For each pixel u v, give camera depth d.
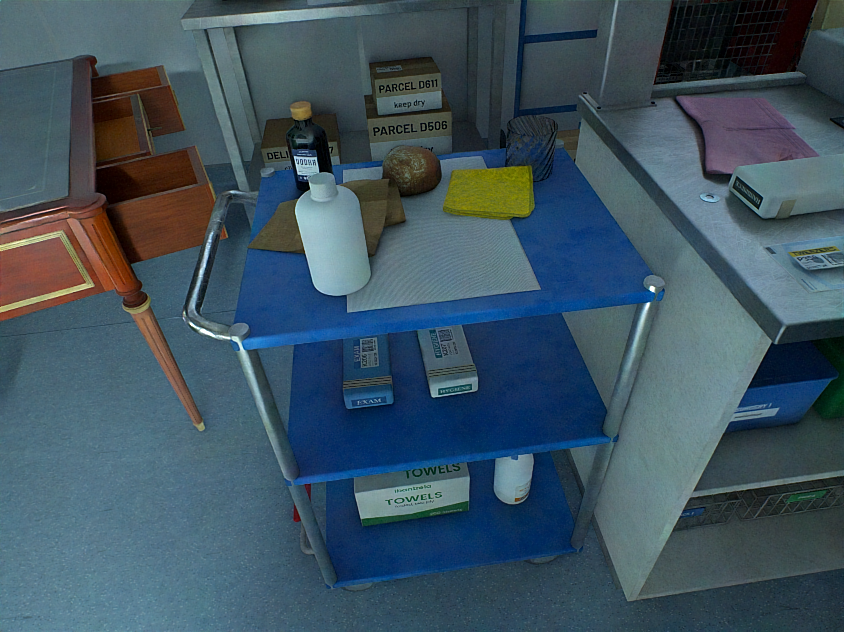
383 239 0.811
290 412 0.974
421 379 1.017
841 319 0.578
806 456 0.912
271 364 1.809
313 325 0.681
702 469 0.811
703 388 0.758
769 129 0.904
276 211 0.870
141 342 1.914
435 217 0.849
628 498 1.063
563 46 2.495
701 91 1.027
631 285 0.711
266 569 1.313
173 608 1.256
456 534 1.208
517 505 1.252
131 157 1.382
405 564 1.165
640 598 1.130
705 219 0.723
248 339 0.670
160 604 1.264
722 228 0.706
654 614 1.204
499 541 1.193
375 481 1.155
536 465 1.327
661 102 1.009
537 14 2.393
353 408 0.974
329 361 1.061
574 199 0.872
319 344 1.097
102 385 1.773
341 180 0.951
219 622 1.230
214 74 1.894
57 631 1.231
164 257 2.288
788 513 1.234
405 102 2.199
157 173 1.396
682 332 0.795
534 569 1.286
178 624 1.231
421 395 0.989
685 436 0.821
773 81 1.032
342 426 0.946
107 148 1.551
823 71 0.997
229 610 1.248
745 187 0.736
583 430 0.919
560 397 0.972
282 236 0.815
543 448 0.905
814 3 2.077
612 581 1.259
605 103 0.993
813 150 0.844
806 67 1.033
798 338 0.590
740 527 1.218
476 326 1.115
